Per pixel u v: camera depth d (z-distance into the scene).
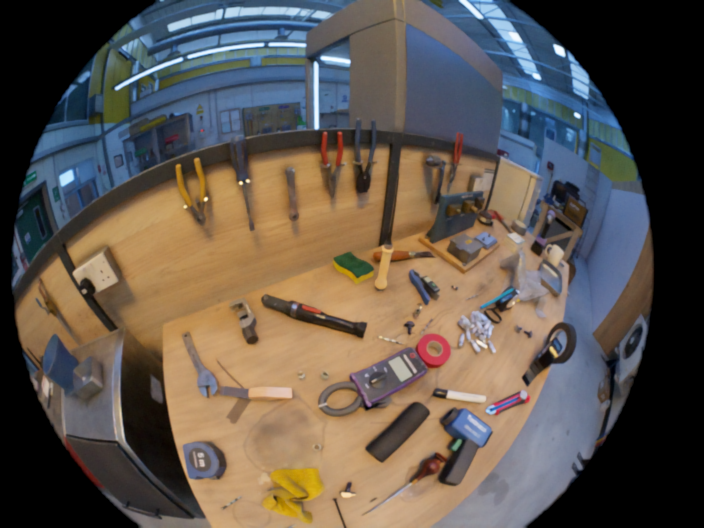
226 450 0.235
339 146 0.452
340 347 0.424
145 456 0.156
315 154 0.461
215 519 0.102
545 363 0.267
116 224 0.277
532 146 6.223
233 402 0.315
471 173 0.838
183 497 0.146
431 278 0.585
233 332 0.442
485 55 0.394
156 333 0.483
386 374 0.333
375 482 0.205
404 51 0.347
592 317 1.132
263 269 0.583
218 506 0.132
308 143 0.425
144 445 0.179
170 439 0.286
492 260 0.659
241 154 0.342
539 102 4.746
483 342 0.382
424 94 0.476
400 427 0.257
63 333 0.207
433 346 0.412
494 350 0.370
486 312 0.457
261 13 3.490
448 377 0.351
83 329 0.282
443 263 0.641
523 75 4.328
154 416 0.287
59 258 0.165
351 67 0.521
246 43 1.863
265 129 4.040
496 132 0.776
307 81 0.800
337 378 0.370
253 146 0.369
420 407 0.279
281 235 0.551
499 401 0.272
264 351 0.411
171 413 0.263
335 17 0.385
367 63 0.456
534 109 5.449
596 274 1.449
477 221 0.921
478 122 0.663
